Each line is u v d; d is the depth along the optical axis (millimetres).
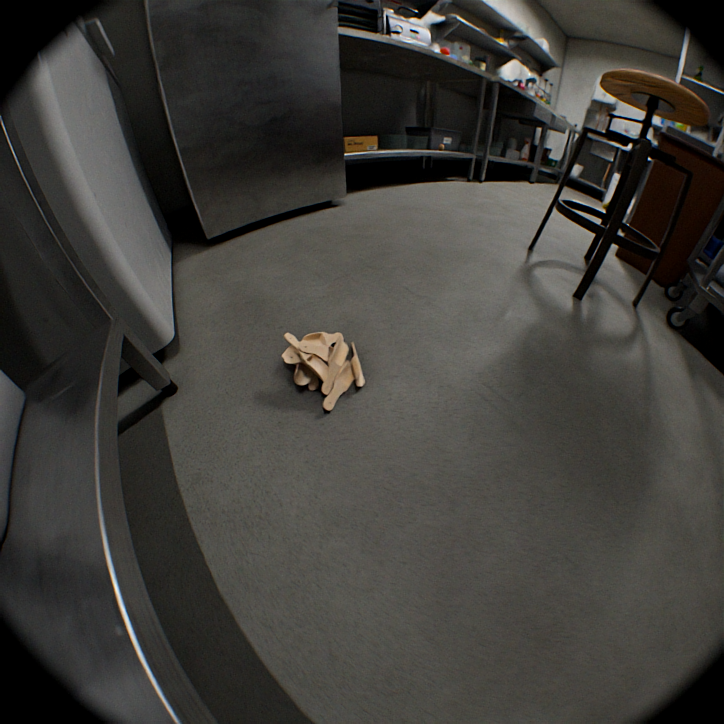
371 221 910
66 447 122
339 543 257
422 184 1457
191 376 422
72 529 82
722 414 305
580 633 144
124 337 270
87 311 209
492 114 1210
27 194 80
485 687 123
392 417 373
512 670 133
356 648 171
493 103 1142
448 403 387
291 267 673
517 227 953
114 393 190
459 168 2217
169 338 423
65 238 153
